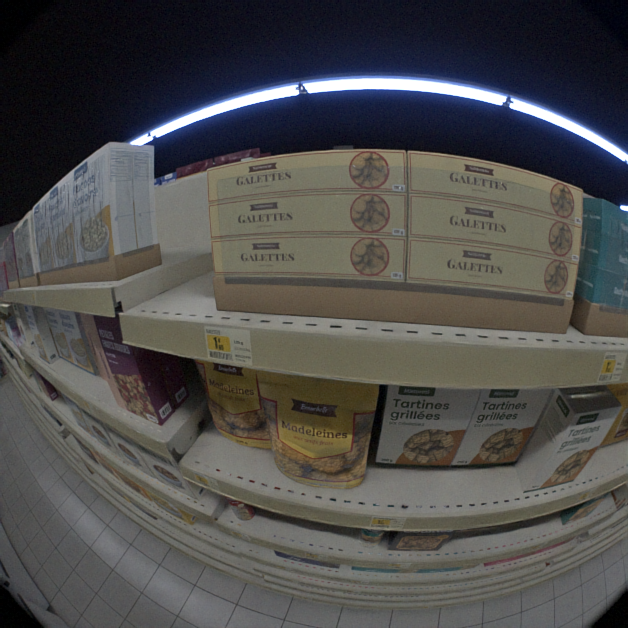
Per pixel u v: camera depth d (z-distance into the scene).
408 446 0.417
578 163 1.719
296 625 0.747
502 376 0.213
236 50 0.928
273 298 0.293
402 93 1.574
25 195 1.750
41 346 0.605
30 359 0.658
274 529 0.544
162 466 0.541
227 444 0.505
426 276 0.246
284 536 0.525
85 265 0.368
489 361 0.213
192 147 2.831
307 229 0.258
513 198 0.192
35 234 0.411
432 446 0.406
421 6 0.490
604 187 1.957
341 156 0.223
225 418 0.472
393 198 0.227
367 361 0.243
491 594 0.637
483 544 0.410
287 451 0.380
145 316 0.303
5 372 2.357
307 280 0.276
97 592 0.538
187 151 2.963
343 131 2.815
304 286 0.279
